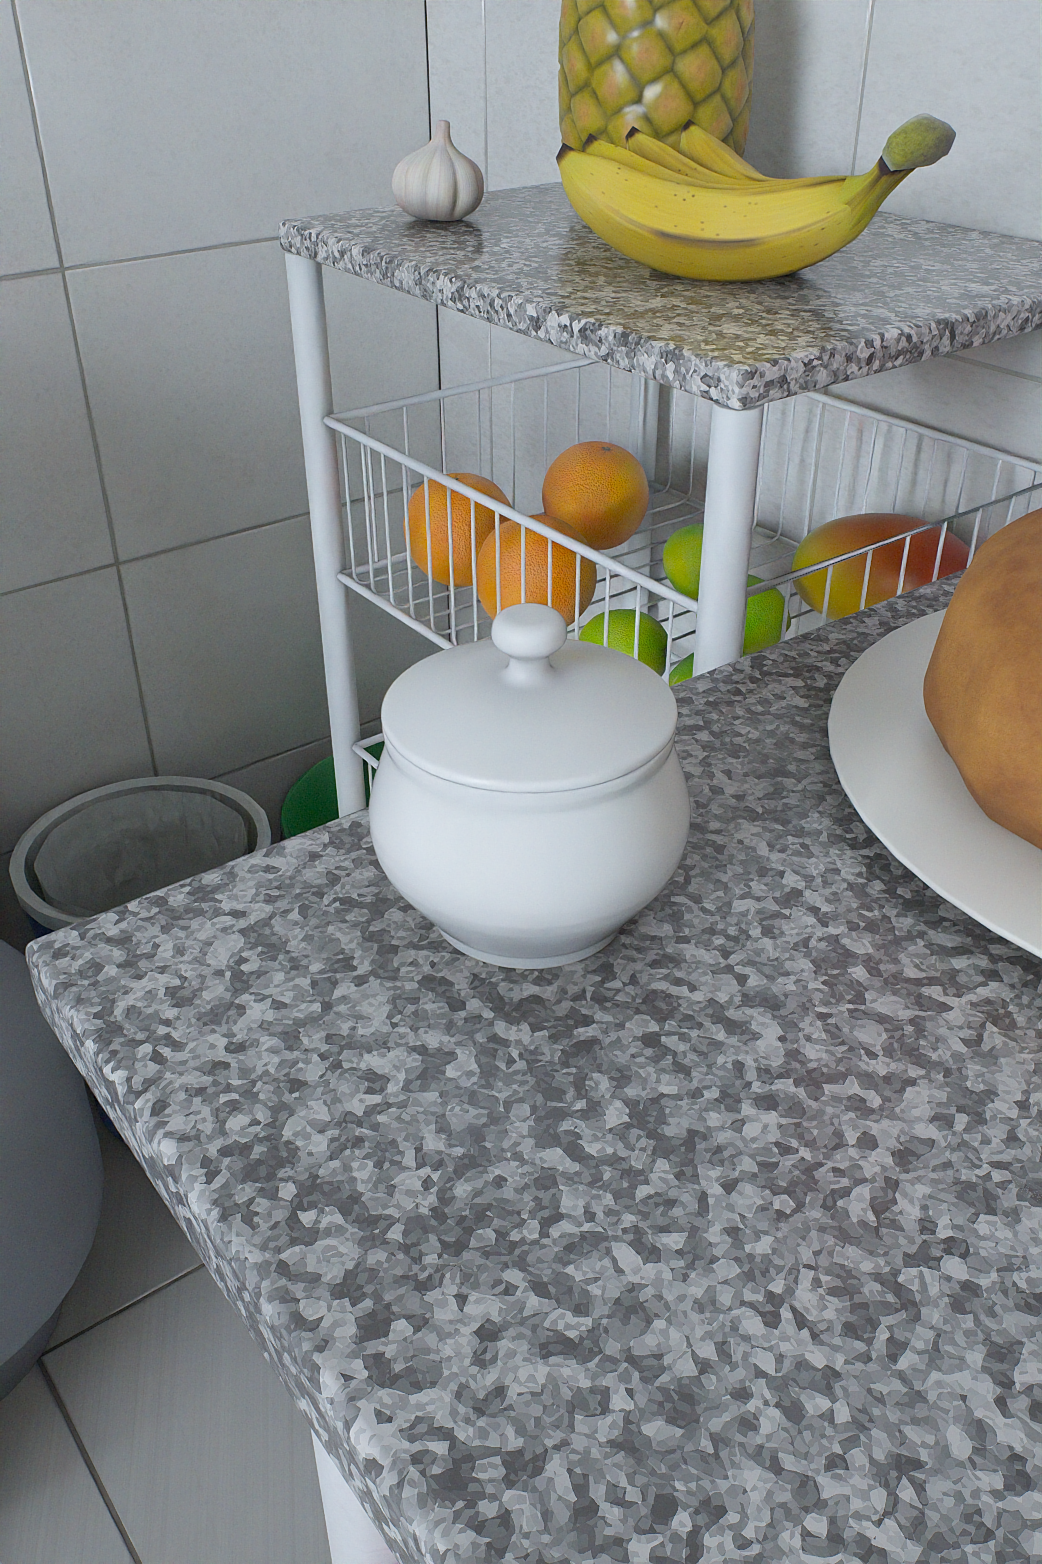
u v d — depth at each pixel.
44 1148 0.960
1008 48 0.746
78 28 0.993
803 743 0.464
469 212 0.797
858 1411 0.259
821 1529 0.240
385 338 1.263
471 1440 0.254
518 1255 0.289
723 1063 0.337
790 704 0.487
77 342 1.095
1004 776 0.385
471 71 1.125
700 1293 0.281
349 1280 0.284
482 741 0.329
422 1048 0.342
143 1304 1.144
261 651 1.334
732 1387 0.263
